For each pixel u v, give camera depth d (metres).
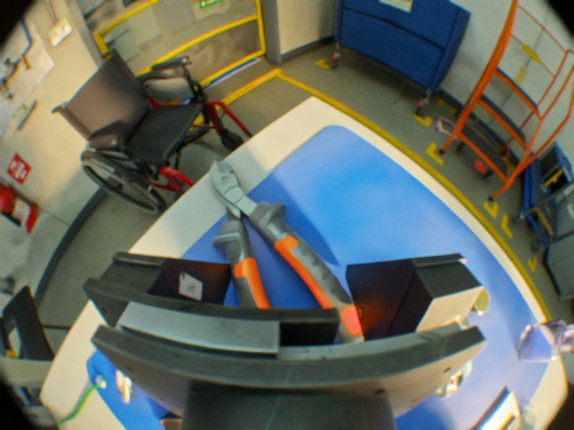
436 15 0.704
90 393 0.104
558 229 0.792
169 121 0.914
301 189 0.193
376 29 1.120
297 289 0.160
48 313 0.863
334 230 0.177
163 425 0.087
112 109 0.776
